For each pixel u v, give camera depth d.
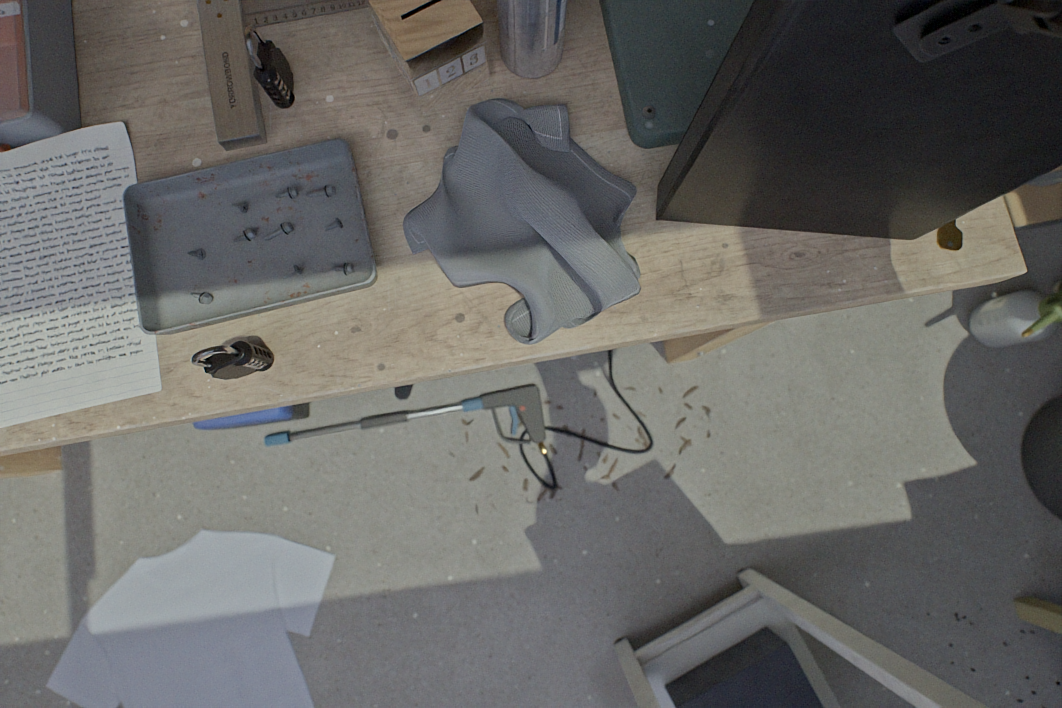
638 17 0.552
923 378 1.422
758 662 1.079
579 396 1.413
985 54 0.293
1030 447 1.360
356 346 0.526
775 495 1.374
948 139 0.370
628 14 0.552
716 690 1.071
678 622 1.326
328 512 1.367
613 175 0.537
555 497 1.373
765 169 0.429
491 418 1.404
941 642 1.319
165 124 0.563
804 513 1.367
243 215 0.544
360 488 1.376
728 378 1.421
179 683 1.301
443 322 0.530
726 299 0.534
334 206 0.545
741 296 0.534
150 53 0.576
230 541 1.352
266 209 0.545
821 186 0.448
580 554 1.351
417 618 1.327
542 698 1.299
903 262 0.540
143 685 1.300
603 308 0.500
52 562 1.347
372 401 1.411
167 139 0.560
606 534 1.359
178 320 0.527
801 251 0.541
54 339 0.526
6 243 0.542
